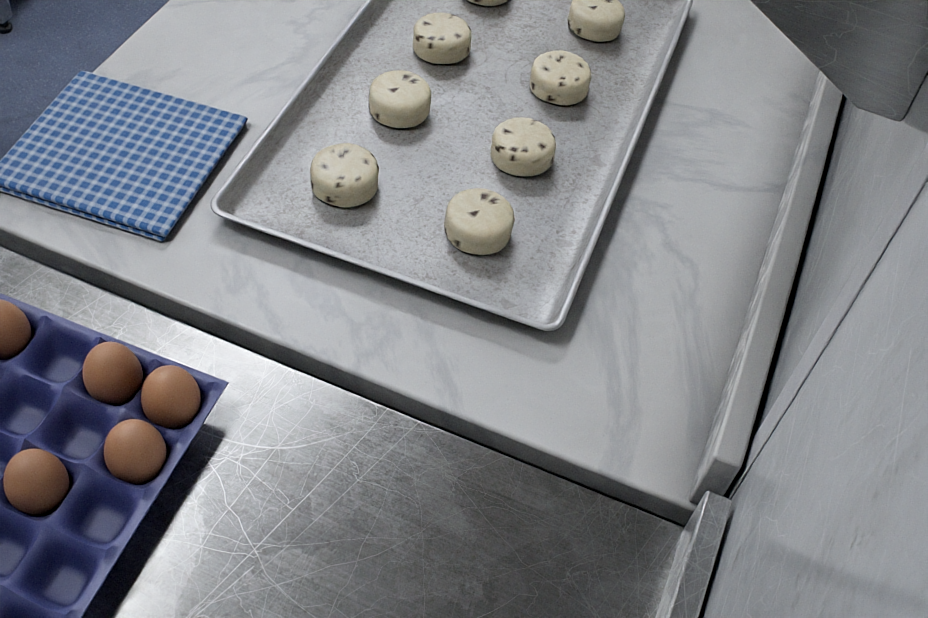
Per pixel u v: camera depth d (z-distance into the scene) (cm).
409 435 78.4
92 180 89.8
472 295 87.2
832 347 57.9
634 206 95.8
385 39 107.3
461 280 88.1
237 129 95.5
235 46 104.6
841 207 75.5
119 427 69.9
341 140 97.2
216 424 77.3
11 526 68.9
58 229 87.4
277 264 87.4
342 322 84.3
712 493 70.9
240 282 85.8
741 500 69.8
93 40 240.3
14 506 68.6
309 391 79.9
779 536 52.2
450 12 111.3
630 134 100.4
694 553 68.0
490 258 89.9
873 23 58.3
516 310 86.7
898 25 57.7
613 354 85.0
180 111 96.3
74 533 69.0
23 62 233.3
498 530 74.2
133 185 89.9
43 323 77.8
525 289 88.2
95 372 73.1
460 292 87.3
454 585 71.3
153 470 71.2
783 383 71.4
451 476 76.6
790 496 53.4
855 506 39.7
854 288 56.7
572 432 80.0
